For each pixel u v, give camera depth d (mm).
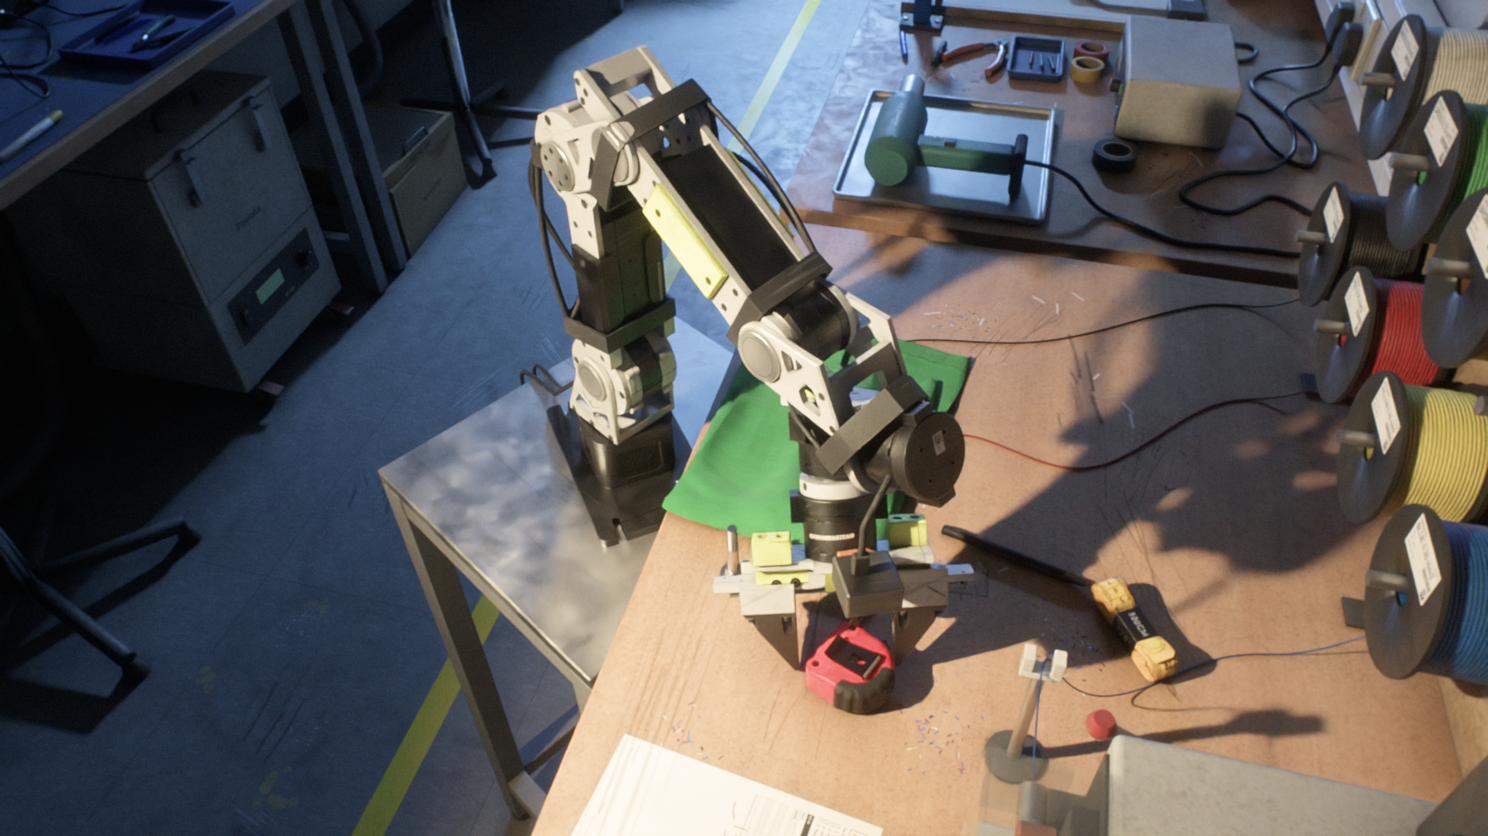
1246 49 1661
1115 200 1346
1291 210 1323
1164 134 1425
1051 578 911
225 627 1918
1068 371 1107
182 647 1888
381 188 2553
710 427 1039
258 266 2239
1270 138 1456
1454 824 492
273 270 2286
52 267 2148
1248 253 1257
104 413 2344
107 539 2076
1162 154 1428
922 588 795
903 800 768
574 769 790
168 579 2001
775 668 851
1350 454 883
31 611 1952
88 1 2010
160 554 2046
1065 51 1665
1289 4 1786
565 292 2638
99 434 2295
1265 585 901
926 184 1375
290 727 1768
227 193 2111
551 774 1698
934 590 795
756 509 943
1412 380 903
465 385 2390
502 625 1911
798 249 761
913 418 695
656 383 984
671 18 3842
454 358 2459
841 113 1526
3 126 1648
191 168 1977
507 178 3042
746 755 796
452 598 1244
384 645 1884
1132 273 1231
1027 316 1176
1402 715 809
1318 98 1539
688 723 816
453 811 1656
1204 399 1072
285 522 2100
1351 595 892
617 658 861
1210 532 945
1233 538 939
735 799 770
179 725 1774
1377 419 837
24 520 2117
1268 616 878
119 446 2267
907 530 811
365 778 1699
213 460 2231
